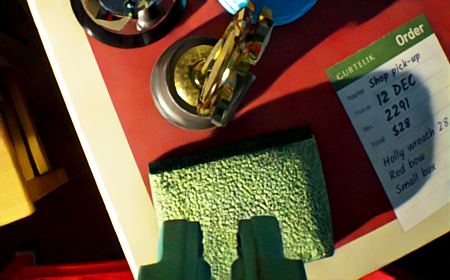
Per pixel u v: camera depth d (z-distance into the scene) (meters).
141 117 0.403
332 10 0.409
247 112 0.402
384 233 0.390
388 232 0.390
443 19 0.407
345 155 0.397
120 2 0.371
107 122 0.403
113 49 0.408
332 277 0.388
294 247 0.370
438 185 0.393
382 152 0.396
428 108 0.399
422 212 0.391
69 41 0.410
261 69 0.405
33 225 1.122
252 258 0.131
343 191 0.394
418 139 0.397
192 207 0.374
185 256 0.135
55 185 0.936
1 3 1.171
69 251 1.115
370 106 0.400
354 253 0.389
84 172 1.131
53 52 0.409
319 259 0.375
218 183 0.375
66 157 1.135
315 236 0.371
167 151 0.400
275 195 0.372
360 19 0.408
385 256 0.389
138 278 0.128
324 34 0.407
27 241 1.069
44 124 1.143
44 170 0.970
